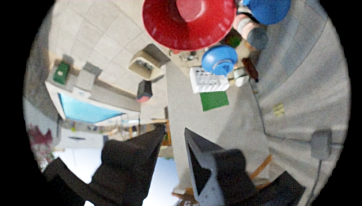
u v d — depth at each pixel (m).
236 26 0.294
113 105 2.206
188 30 0.335
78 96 1.228
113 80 1.850
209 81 0.743
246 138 0.849
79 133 6.581
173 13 0.277
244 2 0.129
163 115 6.269
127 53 1.296
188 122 1.183
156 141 0.071
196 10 0.273
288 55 0.252
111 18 0.639
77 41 0.589
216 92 0.885
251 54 0.555
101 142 9.621
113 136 12.160
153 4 0.183
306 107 0.195
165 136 11.614
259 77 0.700
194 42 0.333
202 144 0.064
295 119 0.290
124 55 1.313
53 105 1.371
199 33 0.329
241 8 0.245
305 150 0.155
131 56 1.386
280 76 0.385
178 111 1.285
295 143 0.263
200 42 0.328
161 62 1.716
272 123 0.605
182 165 1.032
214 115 1.078
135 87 2.381
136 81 2.132
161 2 0.208
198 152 0.058
